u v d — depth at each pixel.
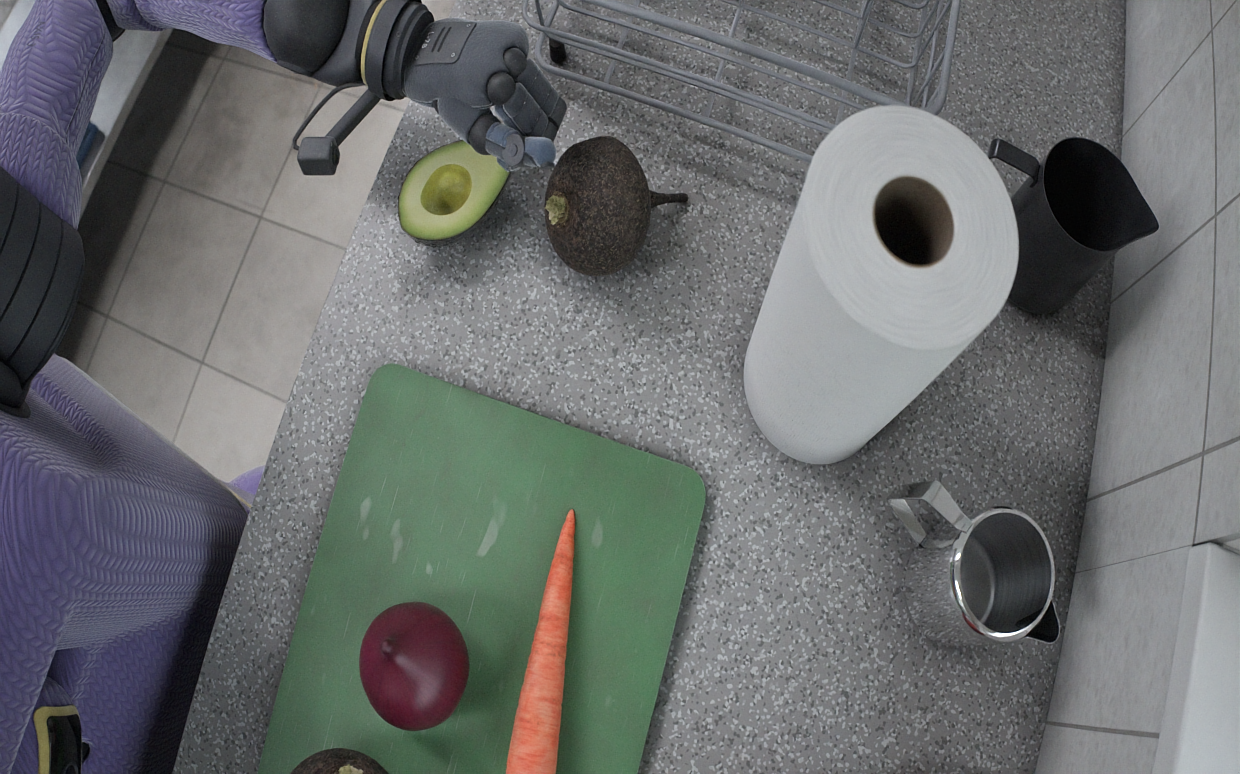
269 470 0.563
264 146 1.644
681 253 0.609
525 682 0.504
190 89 1.682
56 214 0.429
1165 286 0.518
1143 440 0.503
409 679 0.463
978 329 0.354
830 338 0.387
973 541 0.560
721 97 0.643
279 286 1.566
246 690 0.525
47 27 0.480
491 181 0.585
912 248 0.419
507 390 0.581
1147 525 0.470
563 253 0.564
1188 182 0.510
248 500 1.084
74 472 0.399
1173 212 0.526
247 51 1.707
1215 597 0.382
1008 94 0.653
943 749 0.526
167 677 0.577
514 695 0.521
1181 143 0.530
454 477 0.555
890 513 0.565
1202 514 0.410
